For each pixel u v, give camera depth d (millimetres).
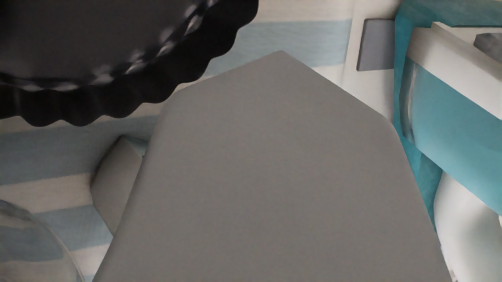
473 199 276
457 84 222
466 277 281
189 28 186
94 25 169
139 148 181
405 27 249
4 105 153
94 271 208
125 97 172
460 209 281
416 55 240
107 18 170
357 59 258
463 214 281
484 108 212
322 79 62
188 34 185
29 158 178
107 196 179
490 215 281
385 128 59
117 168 181
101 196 181
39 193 185
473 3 266
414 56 241
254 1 175
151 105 192
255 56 204
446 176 283
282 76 57
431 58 232
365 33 251
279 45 207
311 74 62
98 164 191
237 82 51
